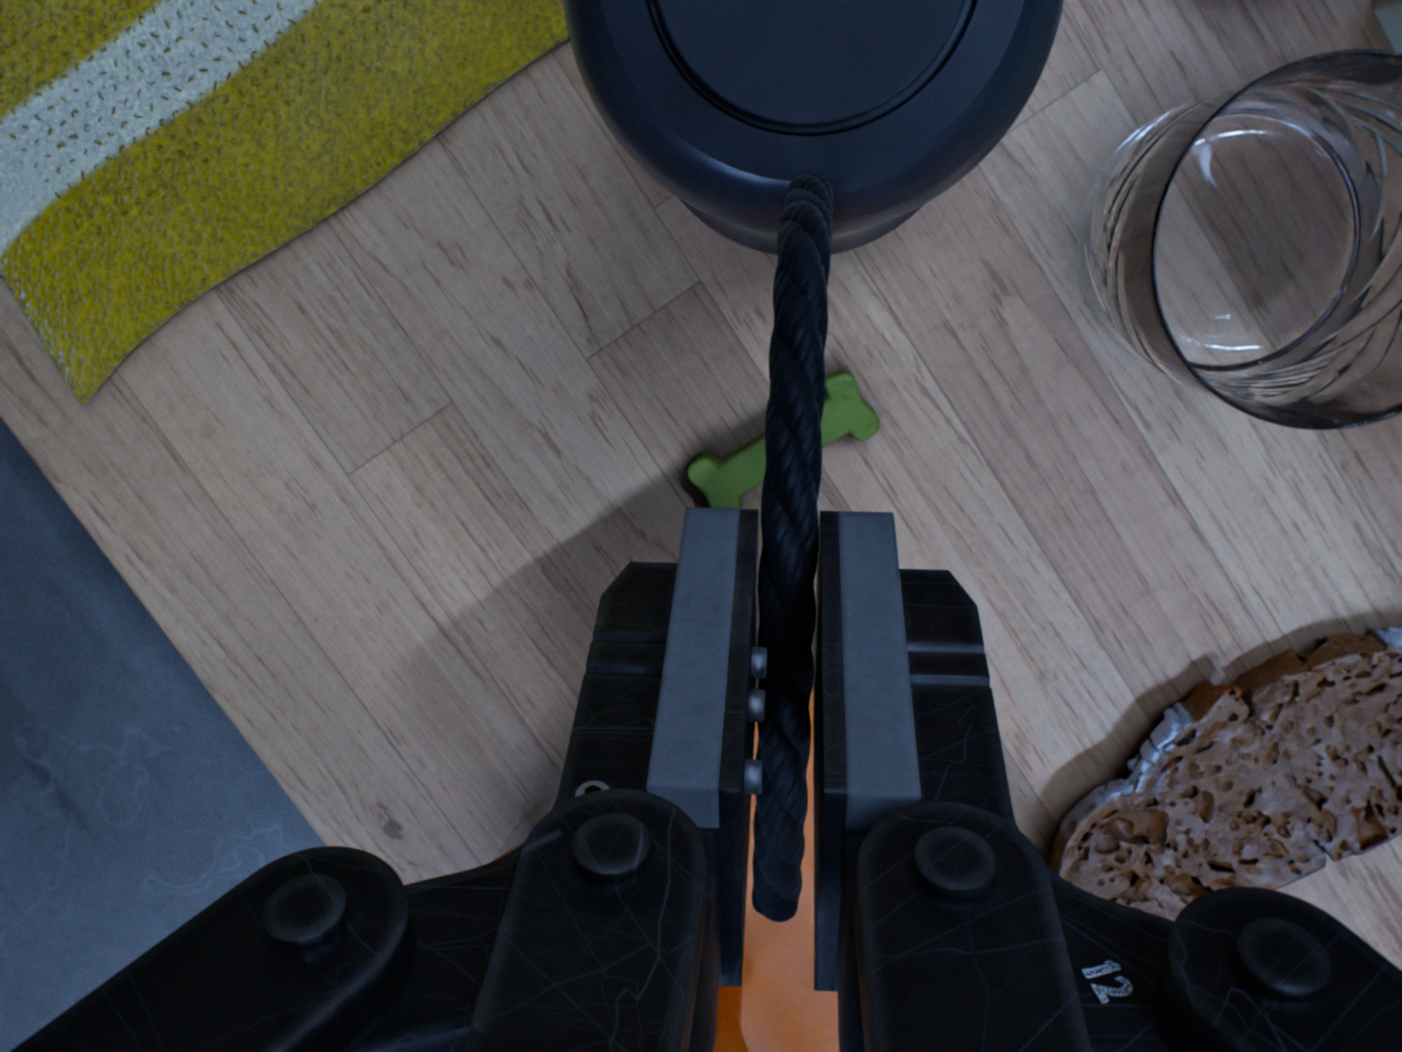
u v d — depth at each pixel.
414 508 0.415
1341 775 0.396
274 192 0.391
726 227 0.306
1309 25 0.361
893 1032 0.070
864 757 0.089
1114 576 0.401
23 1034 1.500
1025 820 0.422
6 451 1.338
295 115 0.386
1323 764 0.396
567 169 0.387
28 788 1.426
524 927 0.077
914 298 0.387
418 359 0.404
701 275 0.391
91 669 1.387
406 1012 0.078
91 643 1.380
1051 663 0.409
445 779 0.436
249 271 0.402
